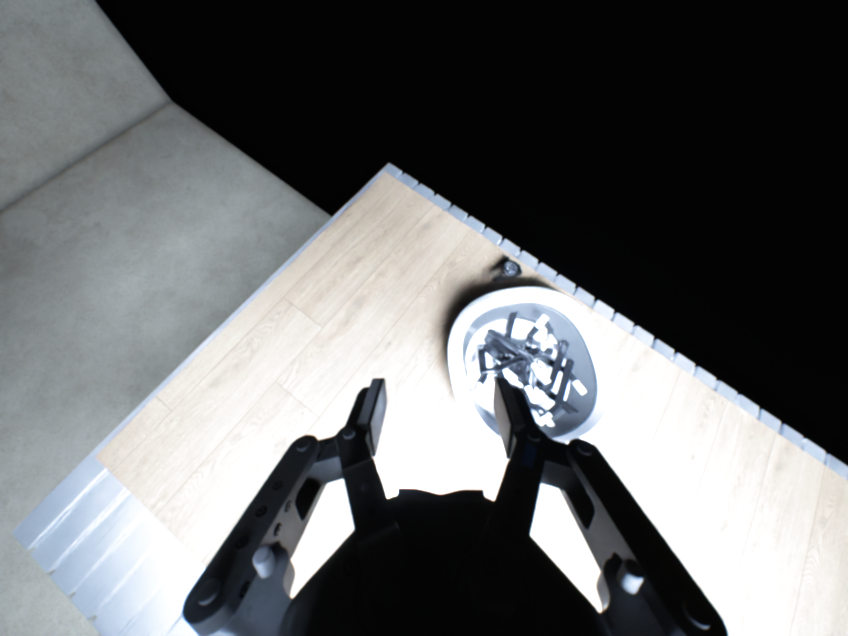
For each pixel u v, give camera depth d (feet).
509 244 2.347
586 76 1.384
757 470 1.929
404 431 1.851
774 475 1.927
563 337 1.979
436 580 0.245
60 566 1.515
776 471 1.936
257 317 2.011
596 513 0.308
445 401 1.927
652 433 1.957
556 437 1.657
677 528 1.786
